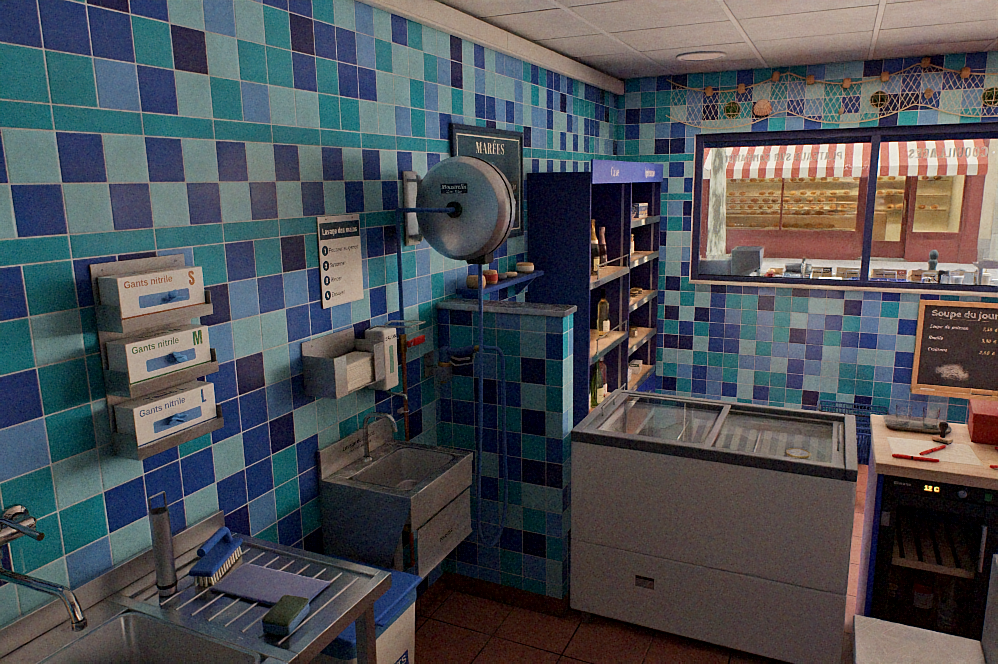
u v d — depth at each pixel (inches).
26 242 57.69
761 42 150.26
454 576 127.27
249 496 82.35
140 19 65.46
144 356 64.98
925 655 54.87
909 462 93.80
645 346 208.14
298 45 84.33
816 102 181.29
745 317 198.54
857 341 187.60
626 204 171.45
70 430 62.20
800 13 124.26
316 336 91.05
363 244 98.68
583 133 177.85
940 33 143.70
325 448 93.31
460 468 98.80
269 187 81.71
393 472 102.01
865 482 170.48
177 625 61.57
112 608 64.01
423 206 104.45
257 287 81.13
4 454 57.32
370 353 96.09
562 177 144.68
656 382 212.92
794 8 120.43
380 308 103.49
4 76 55.30
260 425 83.13
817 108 181.45
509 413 116.25
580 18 124.95
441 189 102.39
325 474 93.58
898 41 151.55
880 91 174.97
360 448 100.27
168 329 69.65
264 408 83.53
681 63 176.16
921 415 184.45
